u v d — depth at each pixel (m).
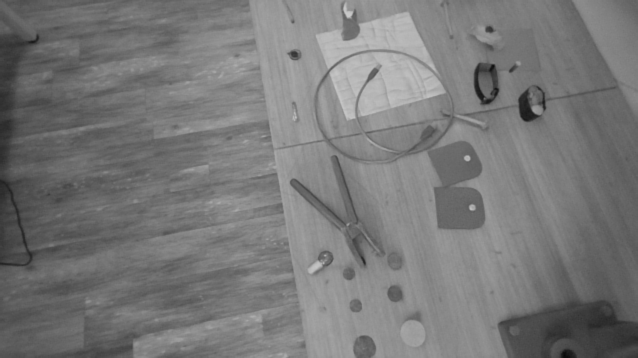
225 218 1.454
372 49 0.688
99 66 1.695
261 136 1.573
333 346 0.519
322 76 0.664
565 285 0.546
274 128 0.634
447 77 0.667
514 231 0.573
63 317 1.334
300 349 1.295
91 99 1.636
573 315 0.517
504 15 0.714
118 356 1.290
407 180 0.601
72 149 1.556
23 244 1.422
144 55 1.715
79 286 1.369
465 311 0.534
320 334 0.524
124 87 1.657
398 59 0.680
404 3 0.725
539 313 0.525
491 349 0.517
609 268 0.554
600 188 0.596
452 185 0.598
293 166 0.610
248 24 1.774
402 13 0.716
